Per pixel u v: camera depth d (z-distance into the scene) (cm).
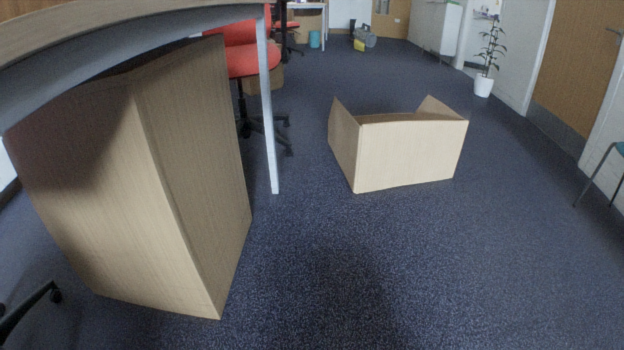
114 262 58.5
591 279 80.2
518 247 95.0
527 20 201.0
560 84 175.2
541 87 201.8
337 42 509.0
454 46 373.4
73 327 60.7
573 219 109.4
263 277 83.7
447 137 113.5
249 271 85.2
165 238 51.4
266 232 98.9
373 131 101.0
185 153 51.3
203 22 39.3
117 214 47.8
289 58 359.2
